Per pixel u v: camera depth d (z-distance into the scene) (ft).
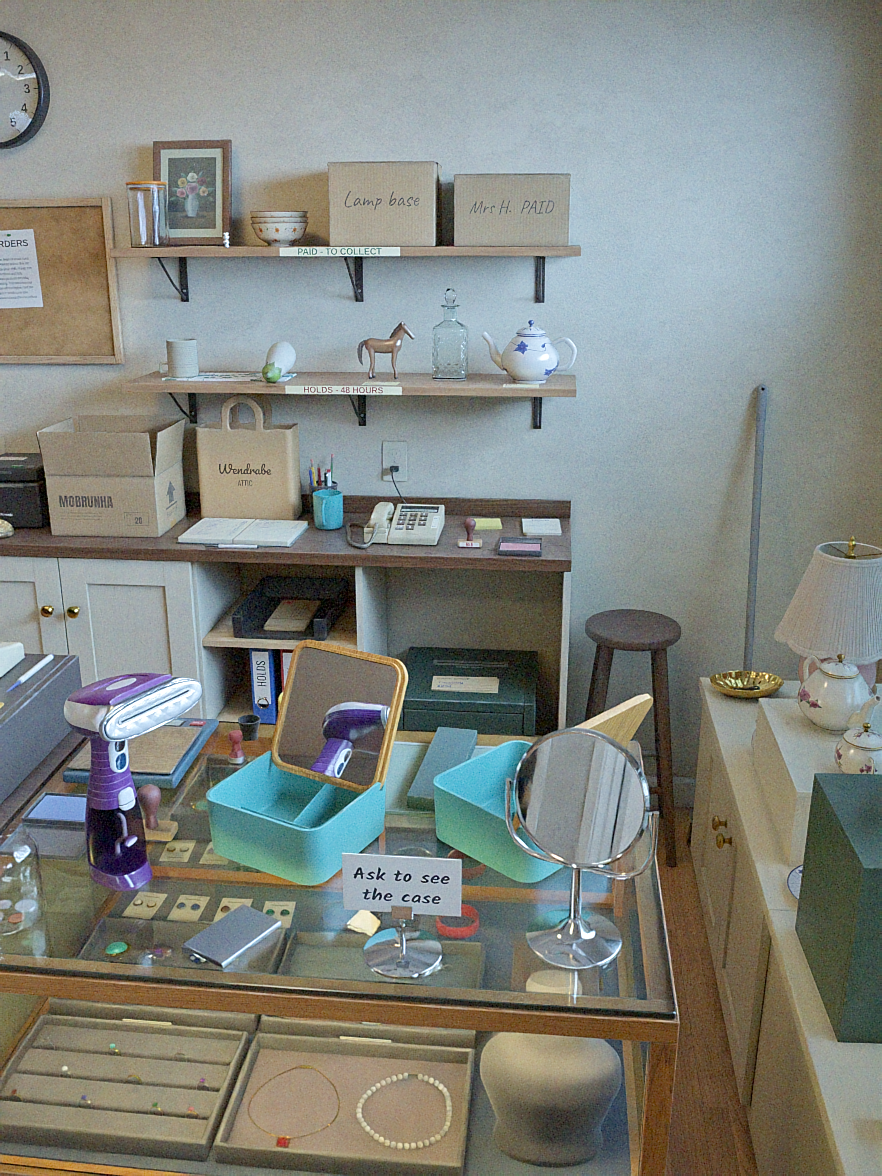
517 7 8.956
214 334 10.074
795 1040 5.893
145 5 9.250
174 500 9.985
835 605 8.139
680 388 9.779
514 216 8.699
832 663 7.275
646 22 8.888
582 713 10.858
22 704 5.238
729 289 9.472
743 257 9.378
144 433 9.275
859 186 9.100
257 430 9.856
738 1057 7.210
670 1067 3.765
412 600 10.679
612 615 10.023
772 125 9.028
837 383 9.619
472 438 10.121
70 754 5.577
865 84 8.854
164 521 9.731
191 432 10.389
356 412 9.814
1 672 5.535
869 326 9.440
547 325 9.733
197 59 9.344
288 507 10.045
